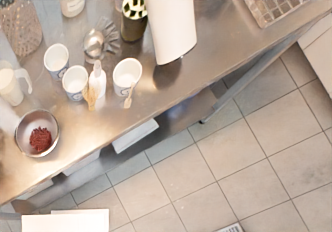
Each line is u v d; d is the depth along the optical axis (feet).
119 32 2.130
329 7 1.725
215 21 1.924
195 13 1.958
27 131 2.370
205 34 1.949
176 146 4.409
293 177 3.956
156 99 2.087
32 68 2.379
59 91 2.321
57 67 2.282
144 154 4.574
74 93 2.095
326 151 3.812
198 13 1.952
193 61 1.987
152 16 1.699
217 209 4.300
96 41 2.084
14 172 2.519
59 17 2.268
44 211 5.234
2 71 2.184
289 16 1.791
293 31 1.802
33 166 2.454
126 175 4.695
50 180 4.177
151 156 4.542
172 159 4.444
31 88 2.263
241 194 4.180
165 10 1.617
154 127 3.927
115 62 2.158
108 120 2.213
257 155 4.072
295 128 3.900
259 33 1.850
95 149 2.303
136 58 2.107
